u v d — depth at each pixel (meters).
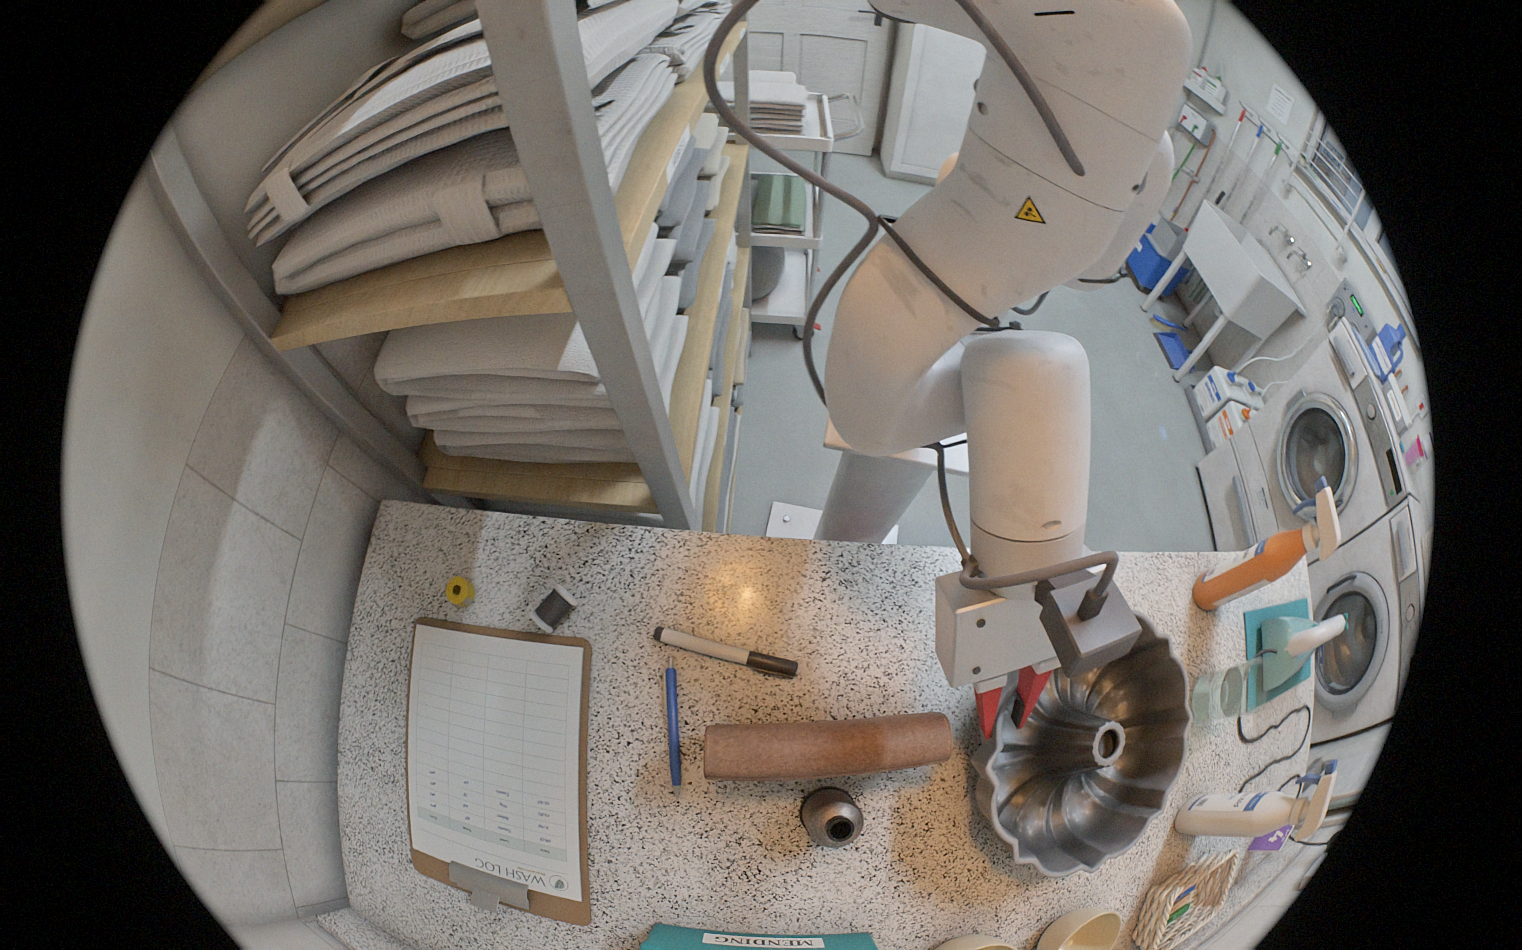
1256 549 0.329
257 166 0.189
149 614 0.134
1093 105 0.095
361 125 0.165
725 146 0.951
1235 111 0.839
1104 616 0.185
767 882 0.344
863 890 0.335
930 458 0.523
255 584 0.299
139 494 0.134
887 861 0.348
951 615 0.269
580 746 0.398
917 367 0.213
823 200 1.157
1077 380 0.195
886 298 0.209
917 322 0.202
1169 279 1.662
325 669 0.398
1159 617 0.432
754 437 1.578
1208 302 1.666
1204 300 1.680
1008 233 0.164
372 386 0.494
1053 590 0.206
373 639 0.435
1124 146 0.103
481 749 0.387
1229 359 1.654
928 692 0.420
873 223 0.207
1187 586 0.445
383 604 0.454
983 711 0.308
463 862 0.327
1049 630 0.207
